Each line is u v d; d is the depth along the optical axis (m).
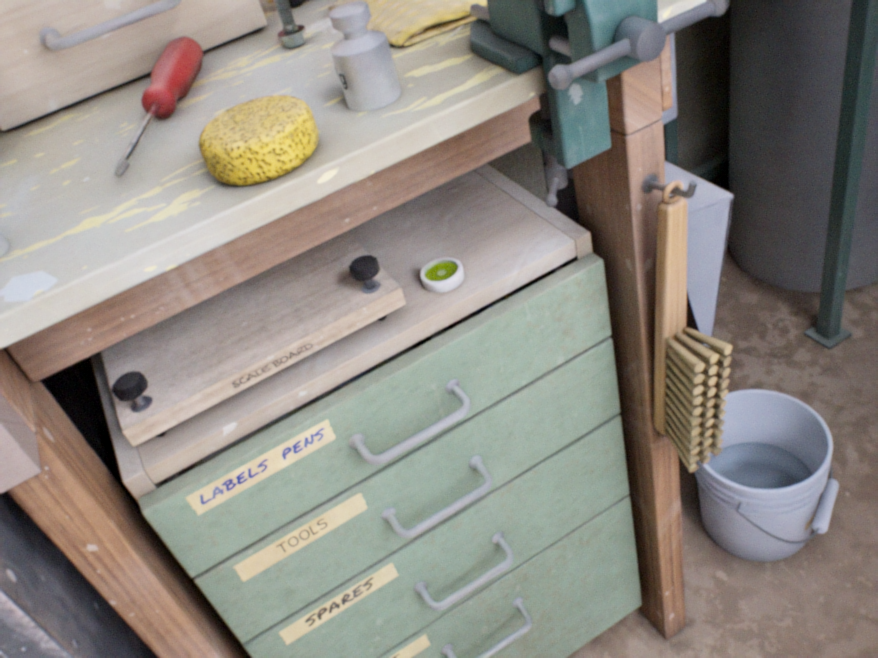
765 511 1.104
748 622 1.132
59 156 0.574
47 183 0.541
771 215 1.549
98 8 0.620
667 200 0.642
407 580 0.825
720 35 1.672
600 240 0.750
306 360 0.685
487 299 0.714
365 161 0.479
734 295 1.653
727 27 1.670
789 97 1.378
